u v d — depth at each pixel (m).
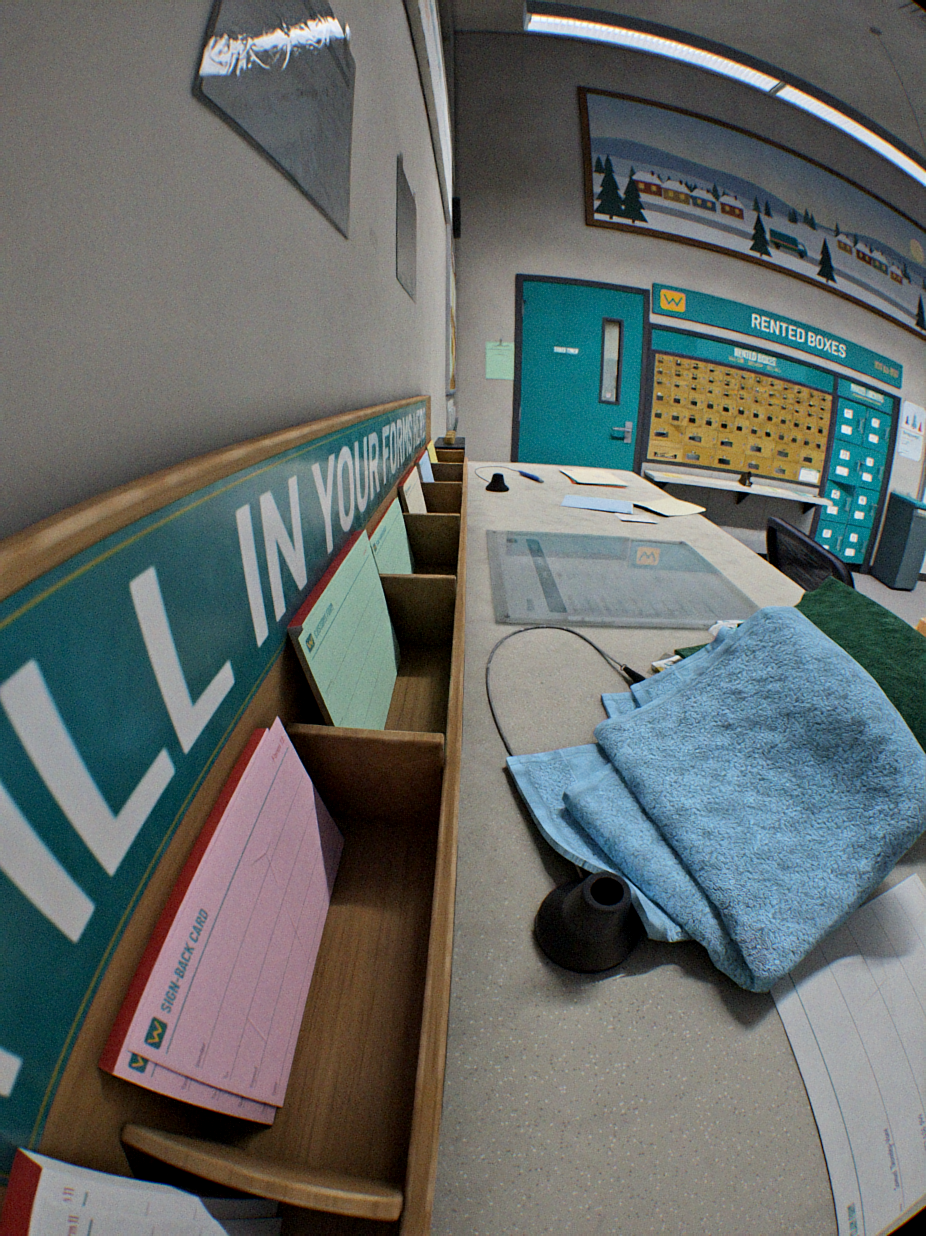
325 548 0.272
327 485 0.268
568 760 0.286
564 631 0.445
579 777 0.272
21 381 0.074
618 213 2.440
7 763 0.060
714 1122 0.082
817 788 0.192
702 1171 0.061
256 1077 0.096
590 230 2.545
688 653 0.367
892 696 0.212
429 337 1.120
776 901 0.153
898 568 3.035
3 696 0.061
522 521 0.778
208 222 0.132
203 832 0.131
